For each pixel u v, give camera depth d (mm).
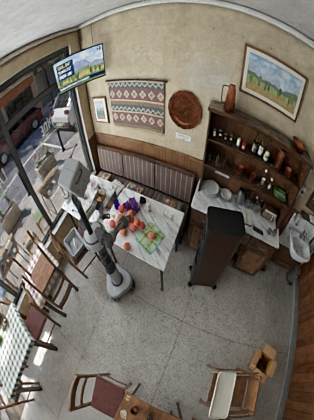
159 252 1855
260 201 1959
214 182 2147
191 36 1117
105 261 1701
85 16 961
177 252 2696
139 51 1423
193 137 1940
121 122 2234
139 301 2291
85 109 2202
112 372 1714
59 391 1381
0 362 850
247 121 1275
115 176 2952
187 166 2275
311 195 1389
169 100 1719
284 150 1349
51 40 1038
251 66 1029
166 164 2347
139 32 1246
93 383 1581
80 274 2466
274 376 1453
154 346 1952
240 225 1450
